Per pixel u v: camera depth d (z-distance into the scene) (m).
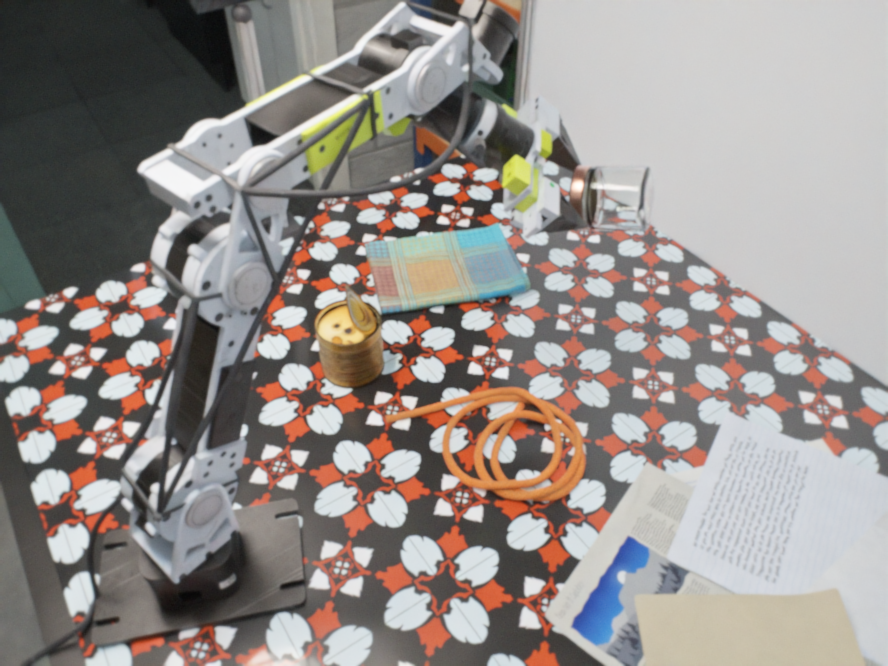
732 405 0.947
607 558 0.783
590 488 0.849
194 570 0.683
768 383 0.977
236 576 0.724
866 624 0.731
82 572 0.758
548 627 0.726
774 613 0.737
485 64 0.686
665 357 1.009
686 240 1.186
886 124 0.842
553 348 1.018
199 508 0.642
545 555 0.785
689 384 0.973
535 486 0.850
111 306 1.063
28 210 2.719
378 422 0.915
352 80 0.600
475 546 0.791
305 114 0.565
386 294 1.074
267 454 0.875
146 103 3.368
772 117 0.965
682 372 0.989
